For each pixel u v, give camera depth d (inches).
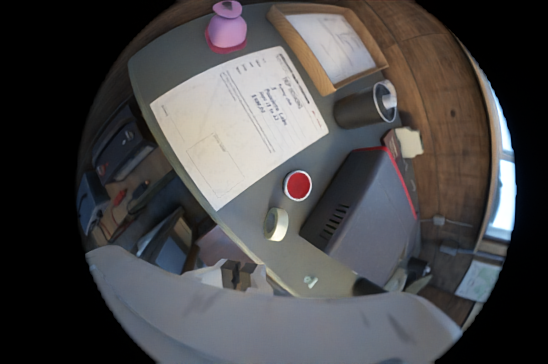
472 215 16.74
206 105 8.53
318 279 14.80
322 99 12.66
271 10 7.98
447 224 22.92
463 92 9.71
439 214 23.79
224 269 3.67
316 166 13.07
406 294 2.09
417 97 16.19
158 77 6.45
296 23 10.00
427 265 23.47
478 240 15.10
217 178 9.51
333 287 16.17
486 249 13.92
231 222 10.25
